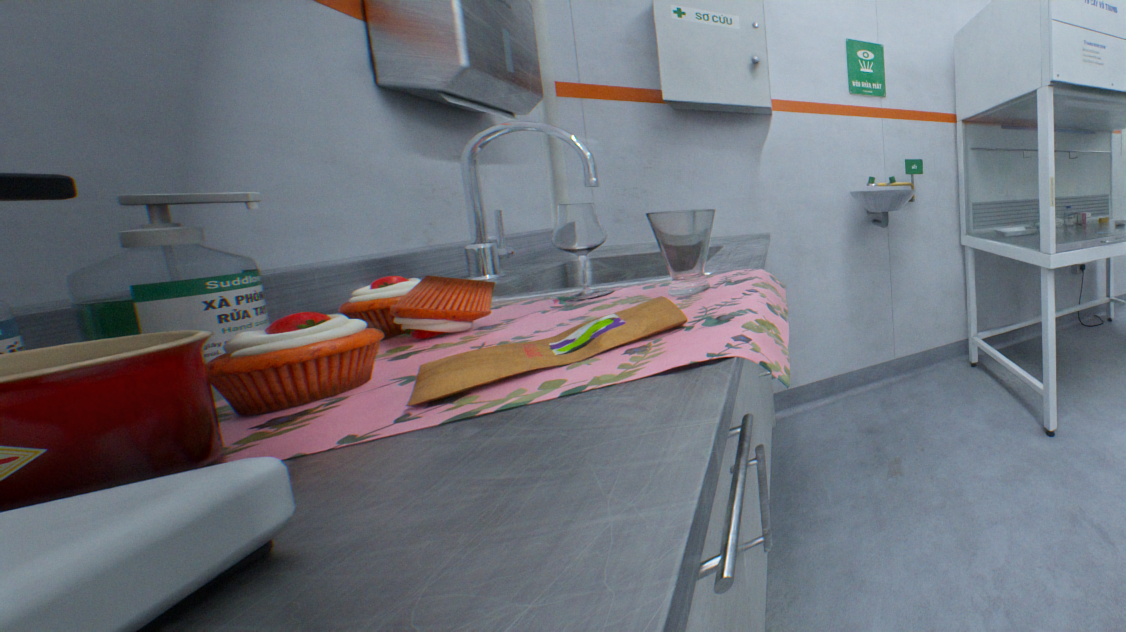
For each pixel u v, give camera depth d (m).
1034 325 2.377
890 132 1.821
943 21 1.939
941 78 1.949
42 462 0.163
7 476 0.157
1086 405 1.615
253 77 0.537
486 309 0.459
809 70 1.617
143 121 0.441
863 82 1.737
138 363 0.182
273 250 0.544
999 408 1.617
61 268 0.384
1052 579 0.910
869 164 1.775
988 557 0.969
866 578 0.928
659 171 1.371
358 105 0.670
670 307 0.435
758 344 0.403
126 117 0.429
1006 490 1.180
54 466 0.165
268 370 0.276
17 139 0.367
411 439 0.244
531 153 1.132
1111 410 1.573
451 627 0.134
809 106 1.623
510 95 0.894
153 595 0.133
